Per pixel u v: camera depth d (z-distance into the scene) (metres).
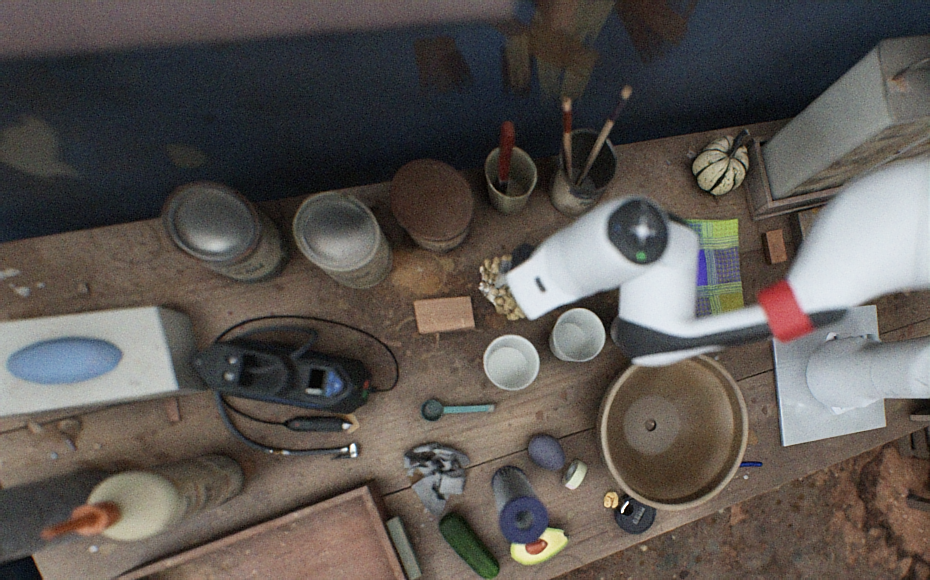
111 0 0.250
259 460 0.675
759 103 0.886
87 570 0.625
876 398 0.841
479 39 0.527
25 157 0.509
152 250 0.631
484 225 0.750
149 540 0.642
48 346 0.535
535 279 0.517
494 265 0.712
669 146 0.833
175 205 0.553
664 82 0.721
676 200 0.841
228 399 0.662
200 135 0.552
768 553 1.934
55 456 0.609
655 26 0.585
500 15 0.335
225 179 0.650
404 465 0.718
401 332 0.721
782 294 0.410
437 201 0.644
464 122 0.677
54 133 0.488
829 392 0.891
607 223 0.412
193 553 0.606
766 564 1.934
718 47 0.671
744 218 0.881
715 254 0.853
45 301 0.601
